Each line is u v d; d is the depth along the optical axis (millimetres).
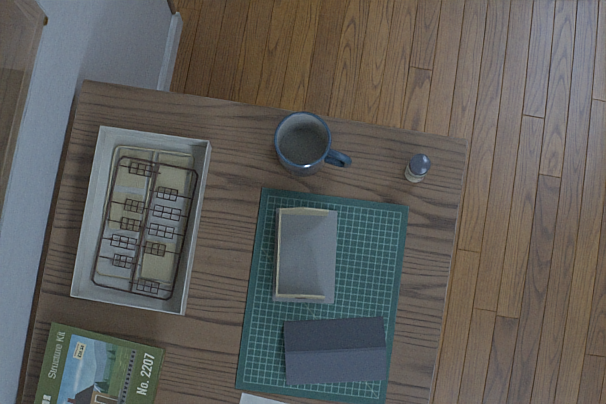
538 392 2092
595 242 2147
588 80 2211
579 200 2163
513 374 2099
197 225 1374
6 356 1299
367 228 1387
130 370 1321
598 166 2176
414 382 1353
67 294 1375
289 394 1348
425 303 1372
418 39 2227
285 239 1381
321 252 1378
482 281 2134
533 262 2140
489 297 2128
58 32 1309
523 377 2098
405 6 2241
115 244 1386
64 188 1401
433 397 2094
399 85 2209
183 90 2208
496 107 2200
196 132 1414
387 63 2217
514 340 2112
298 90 2207
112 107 1420
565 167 2176
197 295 1374
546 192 2167
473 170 2176
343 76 2213
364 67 2216
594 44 2226
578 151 2182
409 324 1367
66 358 1324
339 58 2220
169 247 1381
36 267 1393
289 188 1400
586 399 2088
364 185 1400
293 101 2203
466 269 2139
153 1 1913
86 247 1385
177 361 1359
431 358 1358
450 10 2239
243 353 1358
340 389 1349
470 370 2101
